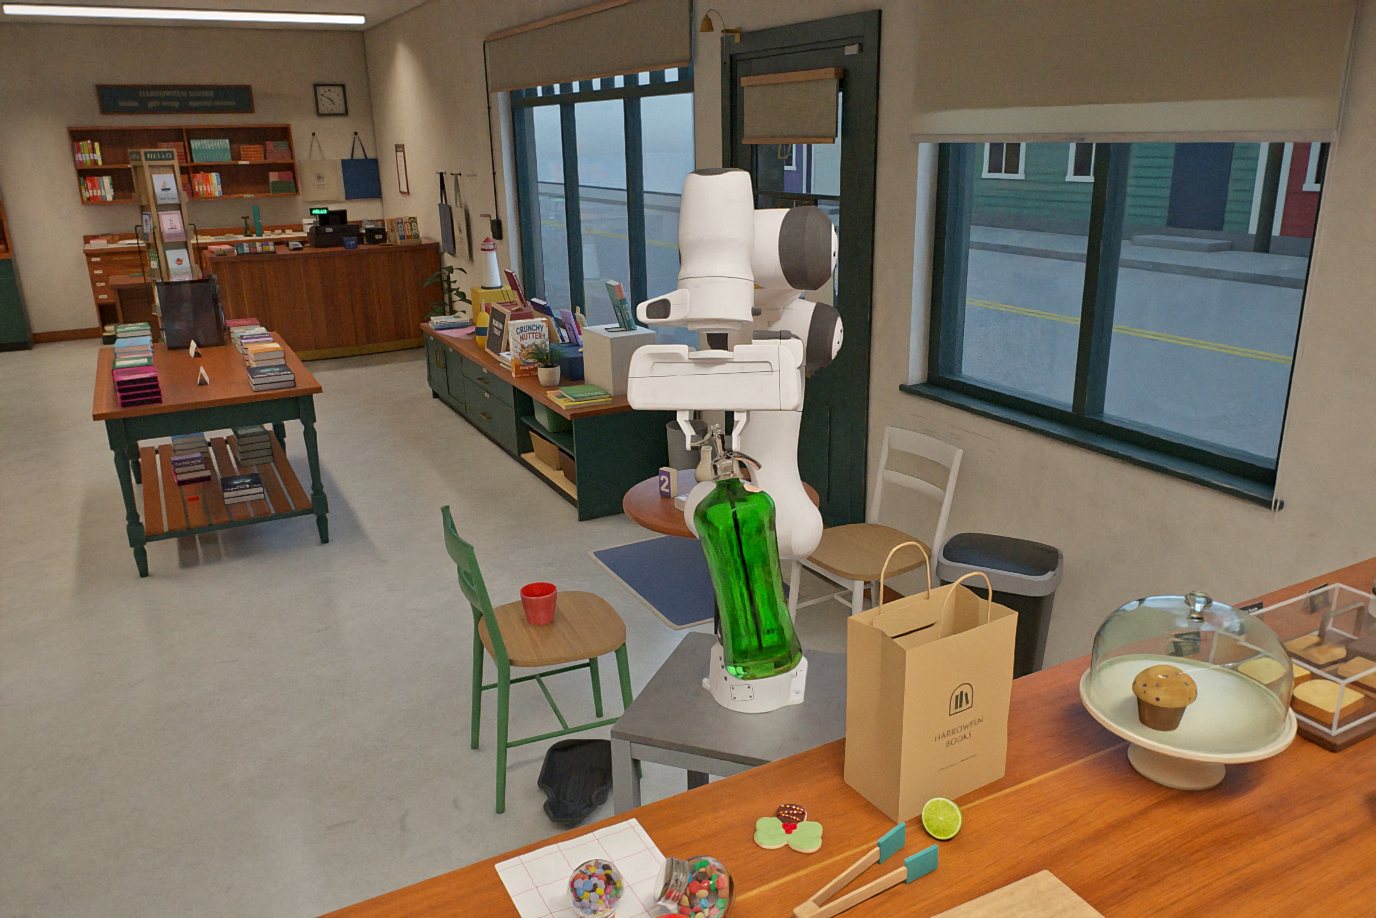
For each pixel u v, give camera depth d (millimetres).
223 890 2613
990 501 3441
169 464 5407
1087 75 2808
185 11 8407
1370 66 2192
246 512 4686
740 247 1155
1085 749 1537
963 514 3572
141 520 5186
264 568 4574
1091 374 3104
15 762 3173
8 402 7624
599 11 5418
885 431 3657
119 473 4350
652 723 1766
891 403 3827
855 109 3741
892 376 3796
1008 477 3348
